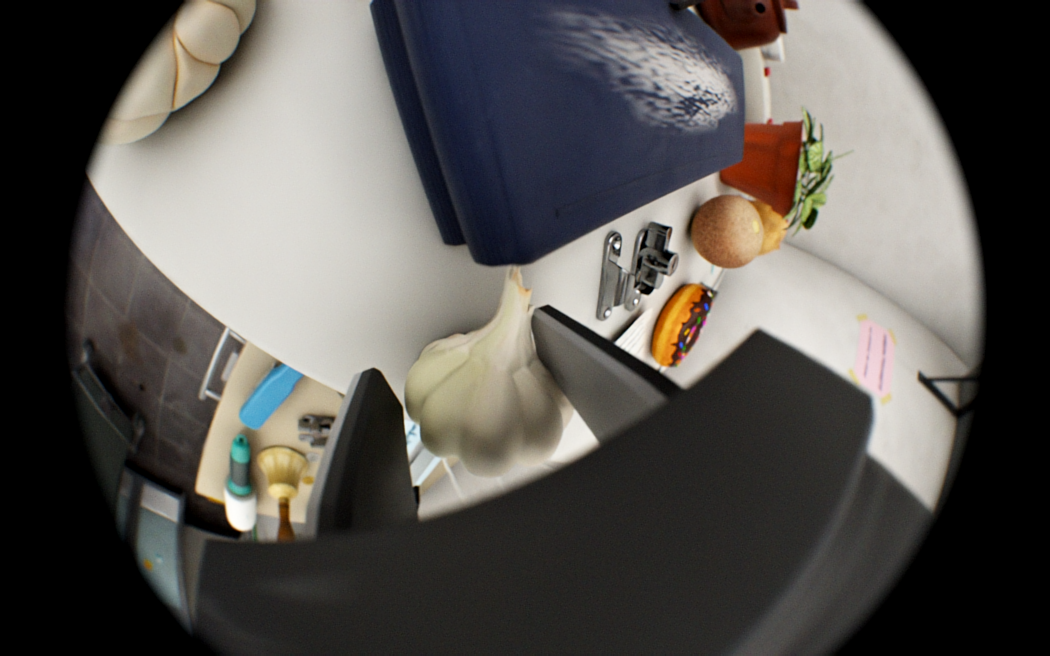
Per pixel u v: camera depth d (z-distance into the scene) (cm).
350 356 8.3
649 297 21.3
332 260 6.6
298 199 5.2
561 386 8.0
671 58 5.1
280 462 21.9
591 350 5.5
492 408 6.5
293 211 5.2
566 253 12.7
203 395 18.6
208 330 53.8
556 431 7.1
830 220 26.2
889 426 11.8
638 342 21.4
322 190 5.5
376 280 7.8
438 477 47.0
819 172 13.2
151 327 31.7
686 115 6.8
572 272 13.6
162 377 37.8
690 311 22.1
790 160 12.8
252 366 18.4
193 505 47.1
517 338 7.7
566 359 6.8
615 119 5.2
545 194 5.1
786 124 12.4
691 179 8.9
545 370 8.5
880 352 18.0
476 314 11.0
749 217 15.1
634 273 17.0
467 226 5.4
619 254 14.8
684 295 23.2
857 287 25.5
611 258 14.5
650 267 16.0
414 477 27.7
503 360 7.5
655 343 25.2
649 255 15.6
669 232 14.4
